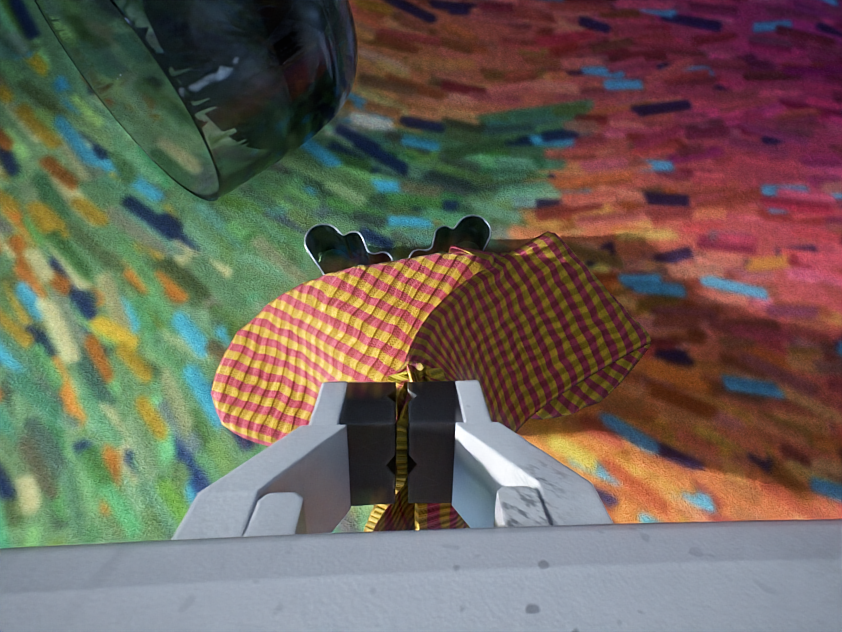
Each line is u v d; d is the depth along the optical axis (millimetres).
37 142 216
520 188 222
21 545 175
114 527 178
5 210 207
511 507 60
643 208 223
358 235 188
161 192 213
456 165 224
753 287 215
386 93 232
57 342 194
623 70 242
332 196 217
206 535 55
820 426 201
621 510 188
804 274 218
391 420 80
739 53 248
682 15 252
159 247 206
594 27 248
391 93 232
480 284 172
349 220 214
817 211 227
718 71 244
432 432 81
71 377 191
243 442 188
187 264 205
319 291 176
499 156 226
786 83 244
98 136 218
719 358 206
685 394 201
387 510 114
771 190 228
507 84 237
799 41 251
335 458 77
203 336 198
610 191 224
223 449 187
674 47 247
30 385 190
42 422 186
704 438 197
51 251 204
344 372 171
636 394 200
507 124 231
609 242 217
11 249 203
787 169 232
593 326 194
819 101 242
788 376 205
